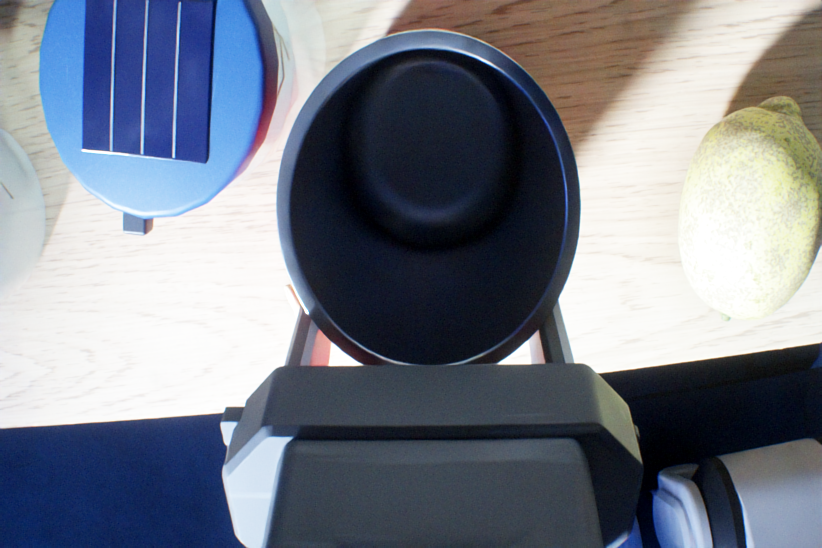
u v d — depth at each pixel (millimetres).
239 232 410
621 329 421
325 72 390
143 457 1338
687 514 699
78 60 254
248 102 258
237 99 258
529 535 177
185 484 1350
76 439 1333
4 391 436
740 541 649
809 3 376
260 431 203
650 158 398
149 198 266
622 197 403
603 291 416
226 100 258
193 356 428
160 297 420
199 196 266
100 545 1388
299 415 205
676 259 411
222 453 1333
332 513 183
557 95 391
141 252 414
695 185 358
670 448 1133
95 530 1380
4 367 432
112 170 264
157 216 269
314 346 250
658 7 379
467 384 214
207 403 435
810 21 378
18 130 397
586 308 418
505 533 177
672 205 404
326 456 197
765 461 692
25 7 381
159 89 256
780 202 331
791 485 665
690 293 416
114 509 1367
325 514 183
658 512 789
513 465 194
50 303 422
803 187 332
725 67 386
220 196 406
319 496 187
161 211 268
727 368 1077
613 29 382
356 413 205
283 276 416
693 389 1094
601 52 385
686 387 1085
